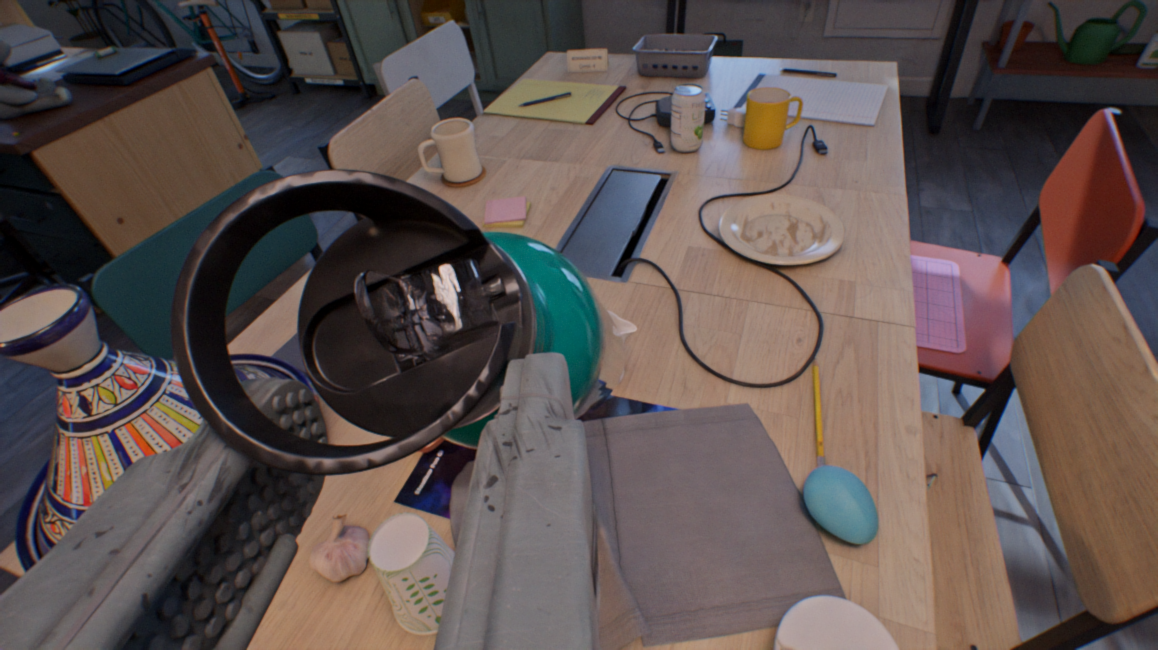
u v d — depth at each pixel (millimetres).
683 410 692
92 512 81
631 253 1105
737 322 799
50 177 1642
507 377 103
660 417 688
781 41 2974
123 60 1862
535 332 133
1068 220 993
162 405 545
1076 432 687
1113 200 870
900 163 1065
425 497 640
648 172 1133
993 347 1095
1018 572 1215
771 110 1090
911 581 529
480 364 116
